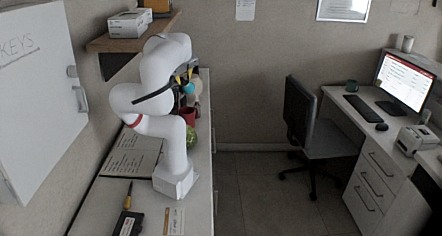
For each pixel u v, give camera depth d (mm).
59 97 520
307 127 1553
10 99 370
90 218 706
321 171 1919
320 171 1921
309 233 1514
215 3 1765
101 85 962
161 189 804
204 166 933
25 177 398
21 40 395
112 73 947
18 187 377
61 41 525
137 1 1461
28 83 417
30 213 516
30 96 422
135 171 886
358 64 1948
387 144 1261
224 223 1615
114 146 1024
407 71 1486
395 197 1135
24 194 391
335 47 1891
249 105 2128
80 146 787
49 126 481
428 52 1883
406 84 1489
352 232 1487
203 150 1021
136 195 800
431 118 1449
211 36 1870
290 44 1888
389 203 1175
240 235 1528
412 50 1881
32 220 520
